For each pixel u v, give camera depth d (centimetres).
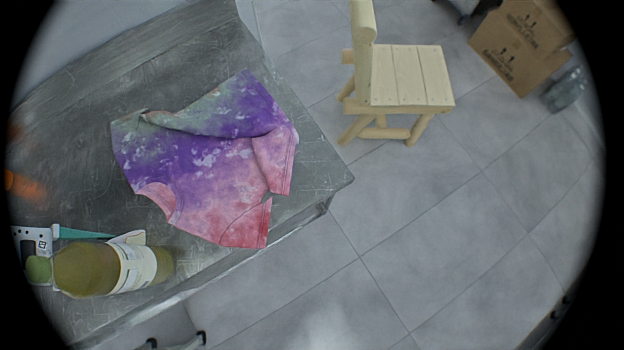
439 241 135.2
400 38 180.8
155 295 49.2
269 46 178.8
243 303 126.4
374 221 139.2
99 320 47.2
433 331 120.7
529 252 131.8
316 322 123.3
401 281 129.1
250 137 59.1
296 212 54.6
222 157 58.6
